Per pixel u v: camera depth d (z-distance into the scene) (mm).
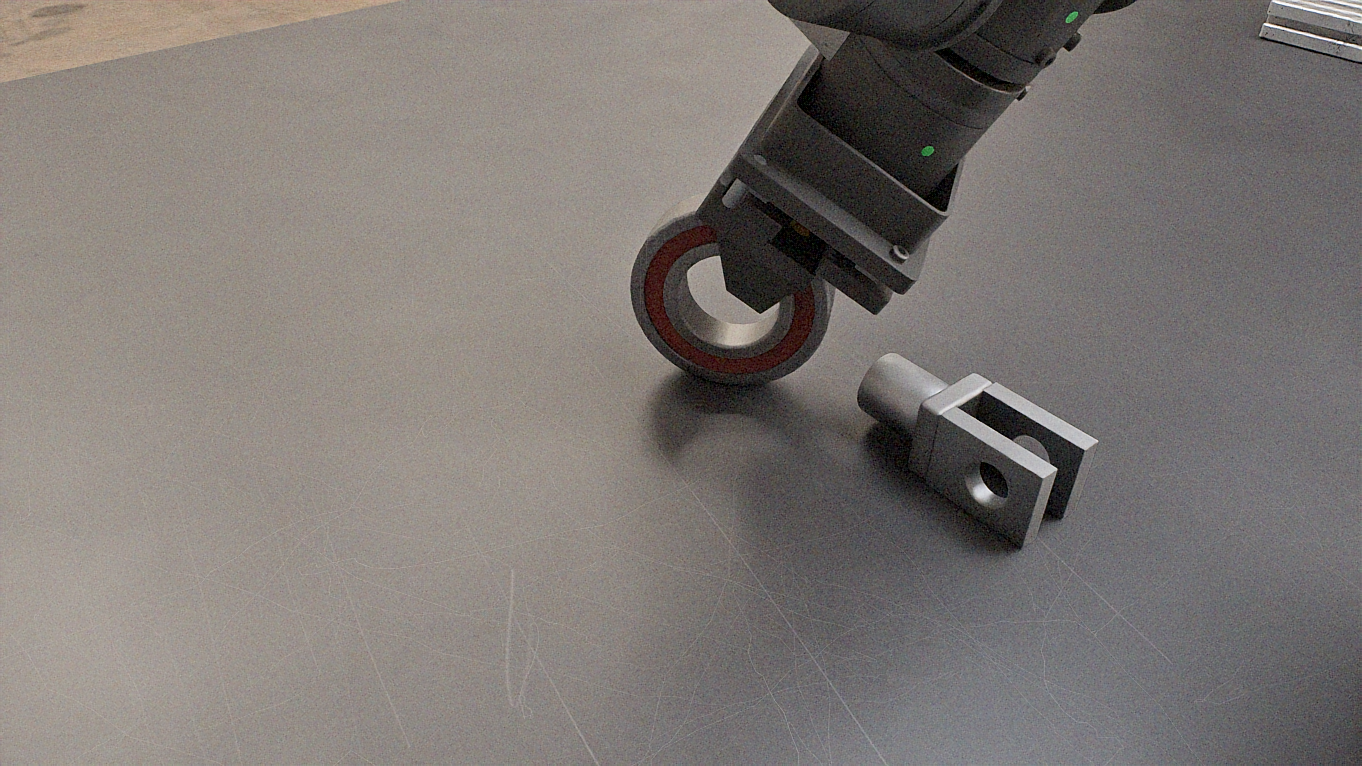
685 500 374
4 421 398
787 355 416
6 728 289
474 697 302
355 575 340
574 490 376
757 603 335
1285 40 827
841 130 335
